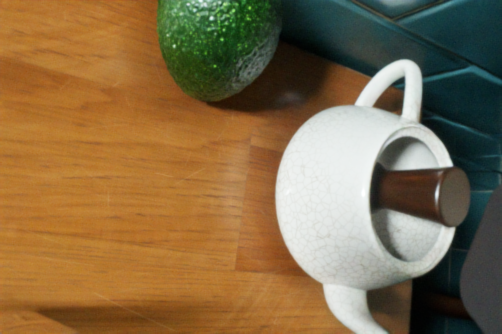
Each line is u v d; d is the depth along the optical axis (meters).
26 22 0.254
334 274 0.292
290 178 0.294
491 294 0.067
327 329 0.350
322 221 0.278
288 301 0.332
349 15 0.313
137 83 0.285
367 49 0.362
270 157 0.335
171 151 0.293
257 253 0.322
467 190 0.286
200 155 0.304
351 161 0.274
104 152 0.271
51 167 0.254
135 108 0.283
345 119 0.299
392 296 0.391
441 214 0.270
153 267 0.280
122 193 0.274
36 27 0.256
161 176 0.288
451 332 0.959
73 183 0.260
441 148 0.312
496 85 0.399
